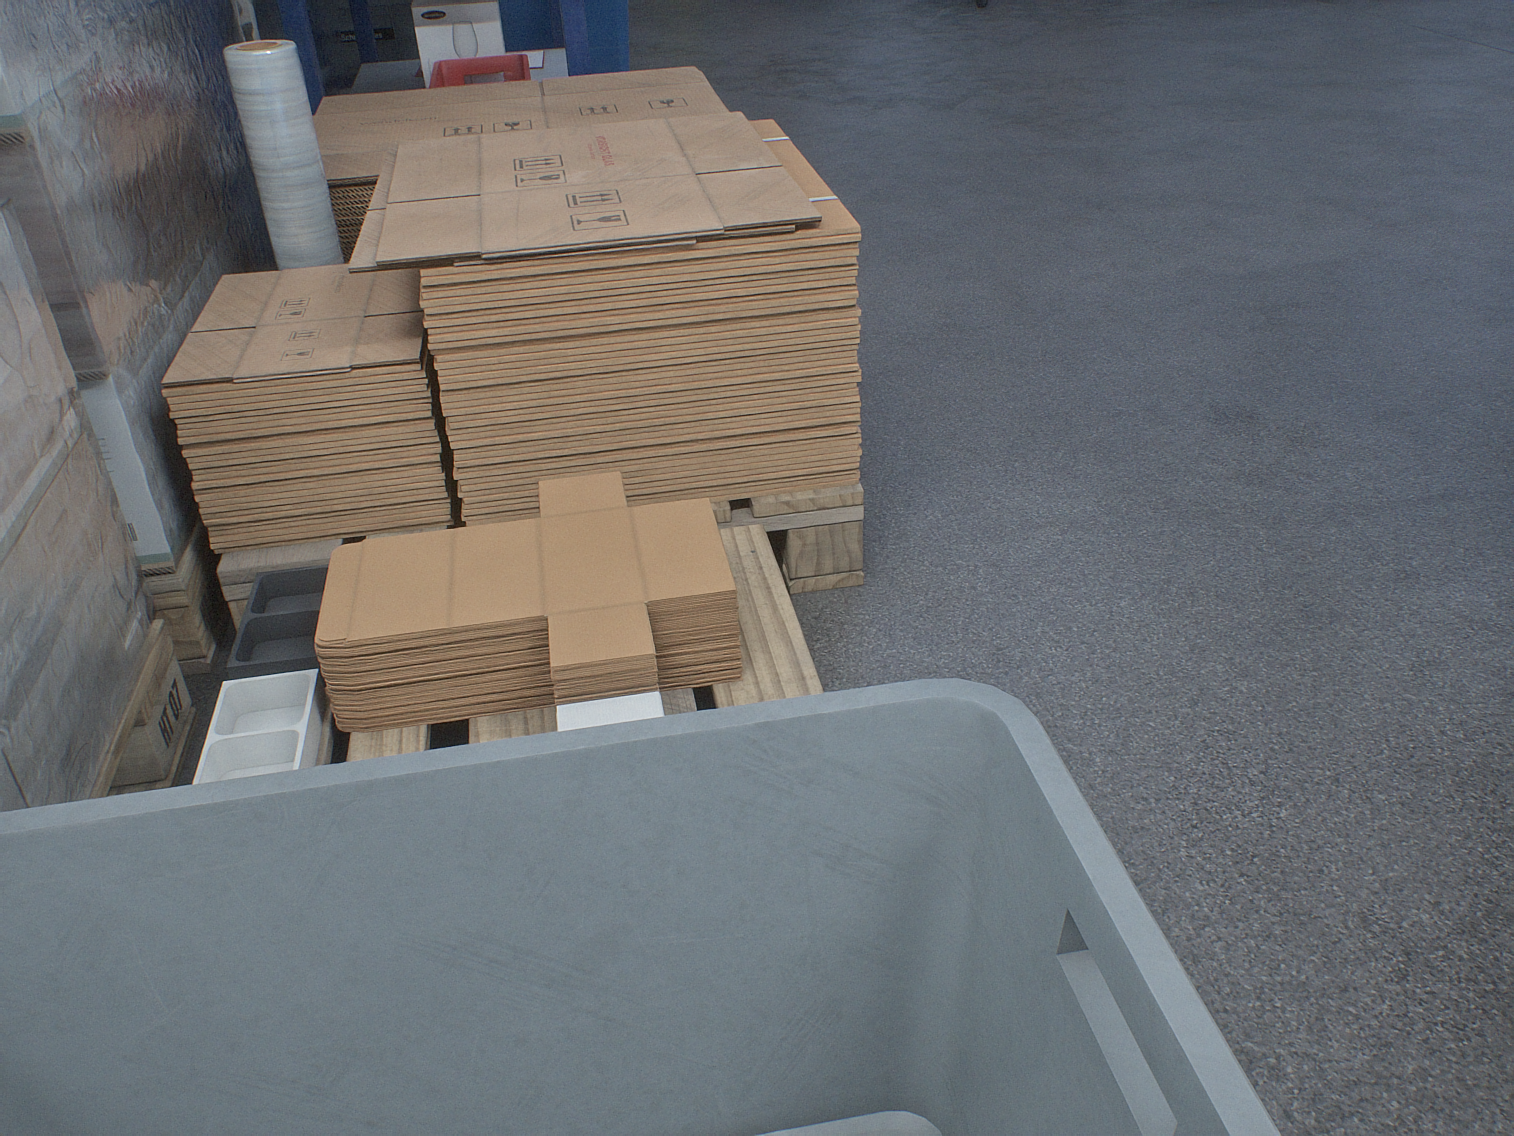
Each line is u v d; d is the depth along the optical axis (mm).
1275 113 3739
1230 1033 1112
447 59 2811
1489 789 1349
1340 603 1646
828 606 1697
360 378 1513
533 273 1456
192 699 1592
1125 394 2200
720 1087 767
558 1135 762
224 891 653
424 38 2811
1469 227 2824
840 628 1653
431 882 671
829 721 668
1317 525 1809
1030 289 2645
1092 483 1943
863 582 1734
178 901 651
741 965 729
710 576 1294
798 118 3987
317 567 1484
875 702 672
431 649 1247
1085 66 4405
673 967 722
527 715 1297
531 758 649
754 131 1830
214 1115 713
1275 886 1250
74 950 653
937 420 2151
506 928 692
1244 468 1959
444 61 2805
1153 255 2780
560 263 1463
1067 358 2341
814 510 1664
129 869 639
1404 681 1507
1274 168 3277
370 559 1355
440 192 1640
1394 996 1137
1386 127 3546
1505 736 1418
